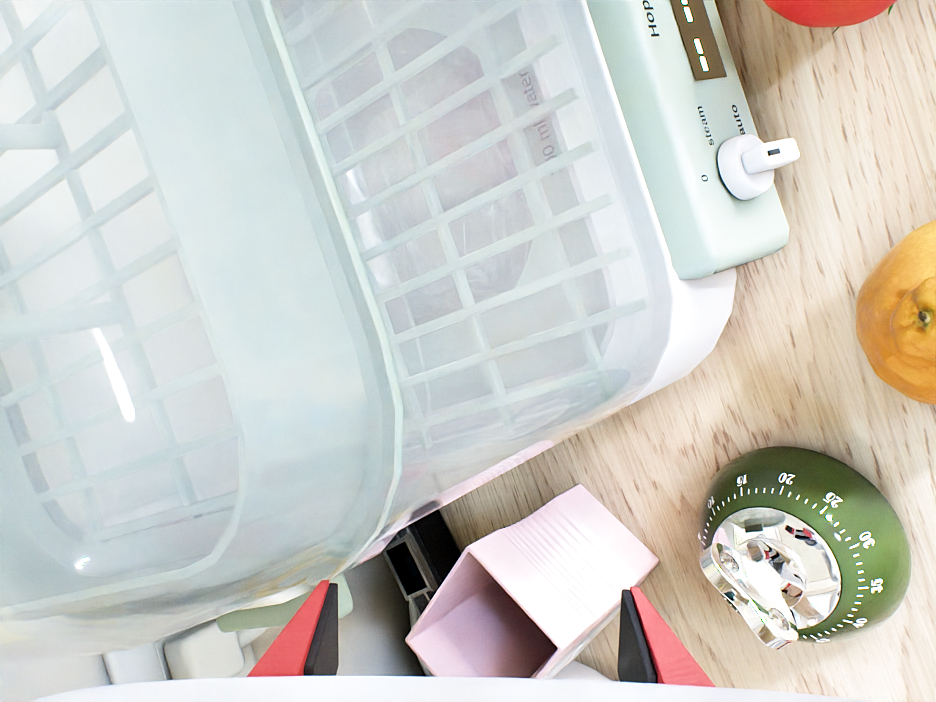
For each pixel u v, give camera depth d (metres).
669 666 0.184
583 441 0.492
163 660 0.476
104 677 0.463
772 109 0.400
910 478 0.397
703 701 0.075
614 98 0.361
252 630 0.496
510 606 0.495
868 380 0.399
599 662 0.516
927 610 0.405
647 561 0.472
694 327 0.380
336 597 0.214
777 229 0.382
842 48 0.380
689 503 0.462
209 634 0.473
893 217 0.380
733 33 0.403
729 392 0.437
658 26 0.360
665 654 0.188
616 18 0.357
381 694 0.075
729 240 0.360
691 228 0.356
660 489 0.470
